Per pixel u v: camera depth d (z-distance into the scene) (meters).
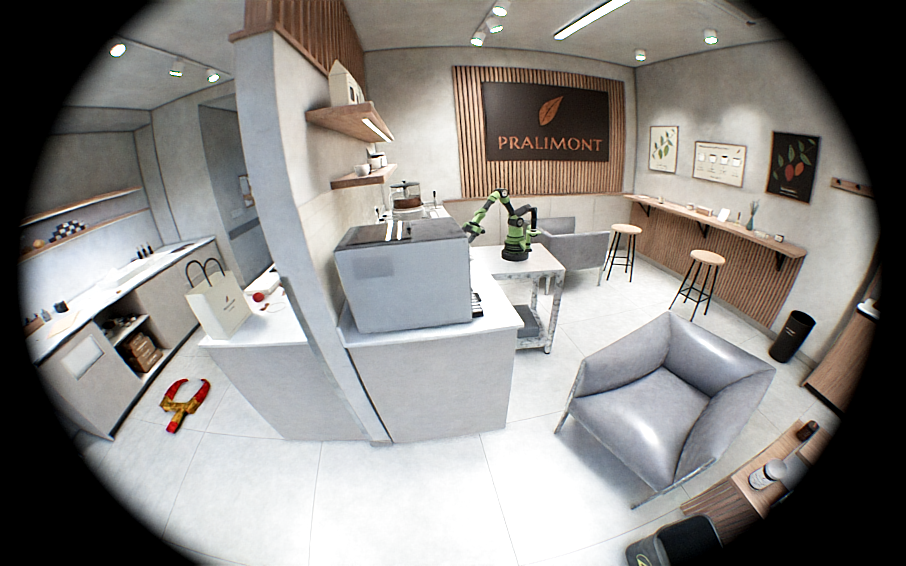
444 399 1.199
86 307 1.206
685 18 1.104
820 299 1.141
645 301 2.529
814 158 1.013
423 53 2.386
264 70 0.523
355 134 1.484
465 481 1.115
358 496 1.021
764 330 1.699
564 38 2.032
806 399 0.930
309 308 0.872
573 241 2.574
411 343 1.008
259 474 1.062
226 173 2.968
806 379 1.008
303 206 0.765
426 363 1.068
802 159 1.124
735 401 0.676
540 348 2.081
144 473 0.807
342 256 0.846
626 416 0.956
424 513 0.942
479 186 3.167
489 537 0.800
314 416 1.230
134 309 1.704
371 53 2.310
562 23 1.690
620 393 1.082
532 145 2.992
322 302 0.868
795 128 1.086
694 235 2.548
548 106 2.770
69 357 0.840
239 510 0.810
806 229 1.242
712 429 0.626
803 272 1.307
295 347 1.001
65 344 0.833
